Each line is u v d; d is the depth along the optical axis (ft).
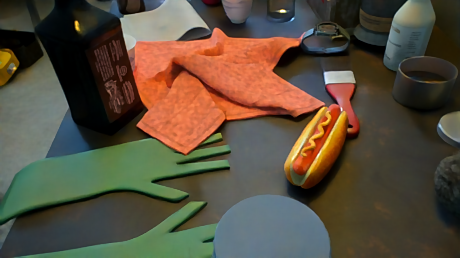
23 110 6.887
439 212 1.602
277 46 2.490
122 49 1.951
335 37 2.701
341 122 1.829
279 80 2.358
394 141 1.924
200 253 1.485
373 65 2.455
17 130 6.476
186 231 1.563
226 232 1.086
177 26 2.902
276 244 1.050
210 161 1.857
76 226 1.639
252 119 2.113
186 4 3.099
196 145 1.931
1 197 5.403
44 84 7.493
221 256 1.032
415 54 2.285
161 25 2.962
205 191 1.739
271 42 2.512
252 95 2.180
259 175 1.795
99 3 10.344
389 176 1.754
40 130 6.448
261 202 1.159
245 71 2.367
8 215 1.686
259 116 2.124
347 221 1.583
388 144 1.910
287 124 2.065
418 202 1.642
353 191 1.698
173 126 2.030
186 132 2.005
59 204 1.723
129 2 3.157
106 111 1.974
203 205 1.664
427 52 2.527
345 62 2.408
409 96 2.079
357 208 1.629
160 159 1.886
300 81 2.369
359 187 1.713
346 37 2.485
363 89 2.268
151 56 2.666
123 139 2.042
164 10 3.131
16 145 6.195
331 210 1.626
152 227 1.609
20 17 9.786
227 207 1.664
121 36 1.923
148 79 2.403
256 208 1.143
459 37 2.555
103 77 1.892
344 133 1.831
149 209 1.680
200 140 1.956
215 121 2.041
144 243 1.534
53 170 1.863
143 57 2.638
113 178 1.808
